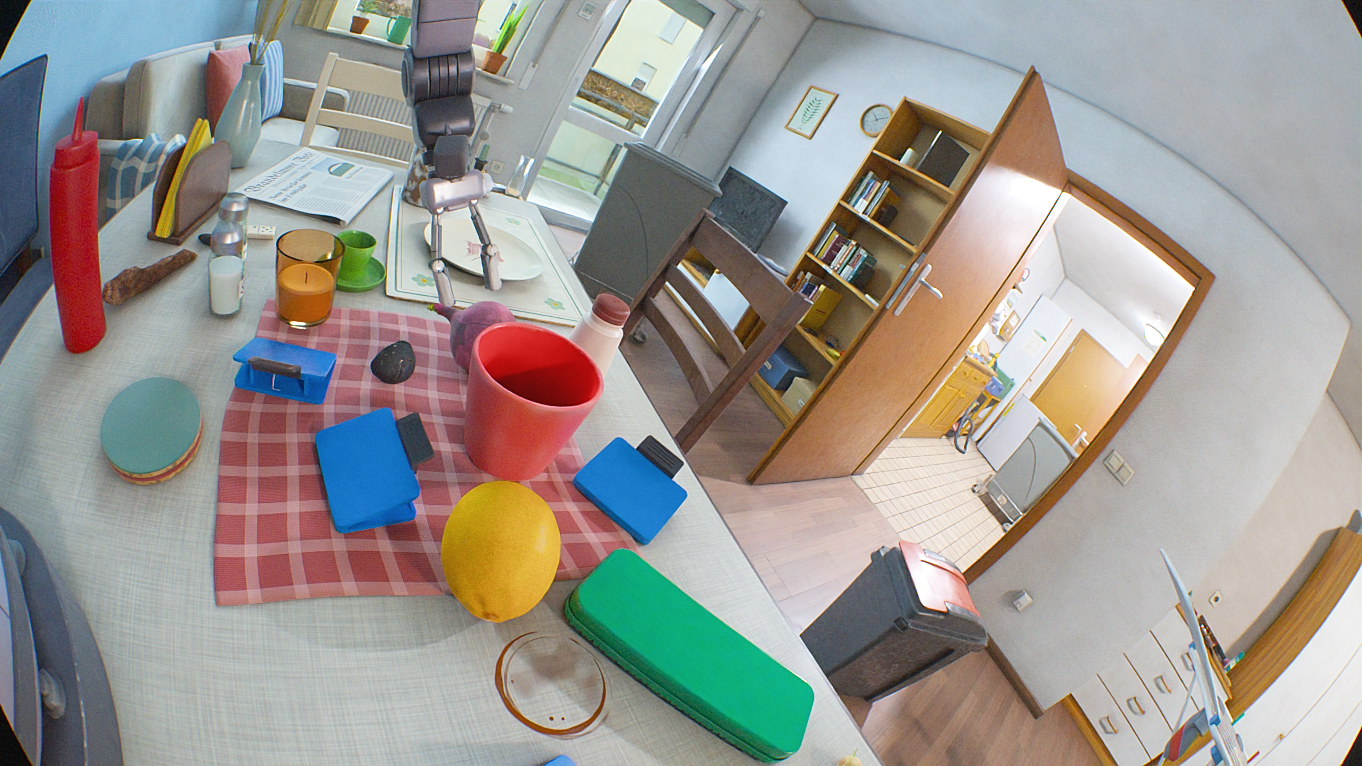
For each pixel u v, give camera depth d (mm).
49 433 89
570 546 342
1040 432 3065
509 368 387
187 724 85
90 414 132
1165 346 1271
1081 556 1486
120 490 131
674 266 1051
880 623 1016
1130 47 885
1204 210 1068
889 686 1169
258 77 394
